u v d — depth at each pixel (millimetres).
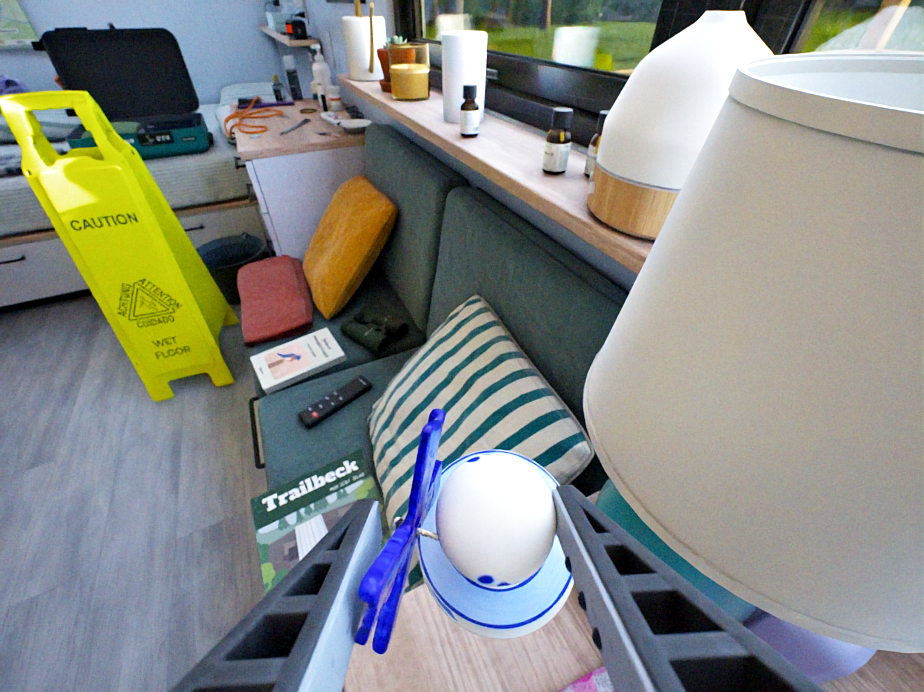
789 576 149
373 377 937
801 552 141
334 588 65
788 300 118
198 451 1305
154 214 1272
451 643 313
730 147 134
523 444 504
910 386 103
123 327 1306
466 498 86
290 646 62
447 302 851
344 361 985
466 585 113
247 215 2026
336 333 1056
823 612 150
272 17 2055
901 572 128
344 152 1275
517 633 139
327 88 1575
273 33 2081
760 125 122
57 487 1211
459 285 787
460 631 319
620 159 319
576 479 563
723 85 267
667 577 62
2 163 1715
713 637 51
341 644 62
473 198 747
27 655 901
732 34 270
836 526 130
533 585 111
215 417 1411
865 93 186
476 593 112
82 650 908
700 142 280
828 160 104
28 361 1634
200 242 2005
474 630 141
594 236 367
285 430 825
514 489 86
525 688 293
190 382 1540
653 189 309
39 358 1647
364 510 88
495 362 585
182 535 1101
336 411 853
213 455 1294
